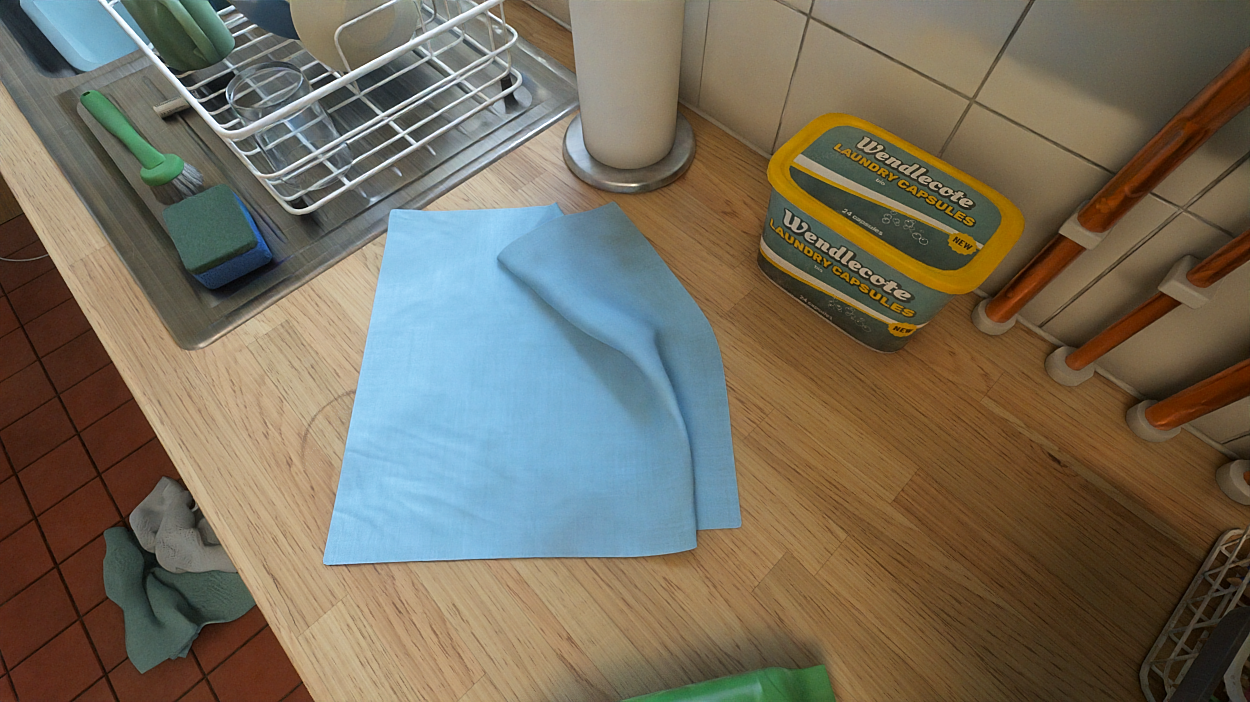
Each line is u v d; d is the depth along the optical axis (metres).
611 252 0.549
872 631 0.393
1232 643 0.245
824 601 0.402
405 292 0.534
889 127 0.486
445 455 0.456
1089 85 0.364
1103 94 0.361
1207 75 0.321
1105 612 0.396
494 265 0.547
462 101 0.669
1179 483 0.438
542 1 0.733
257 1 0.598
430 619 0.401
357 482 0.447
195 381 0.494
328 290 0.538
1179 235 0.380
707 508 0.434
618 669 0.385
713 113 0.632
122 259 0.556
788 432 0.463
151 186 0.582
